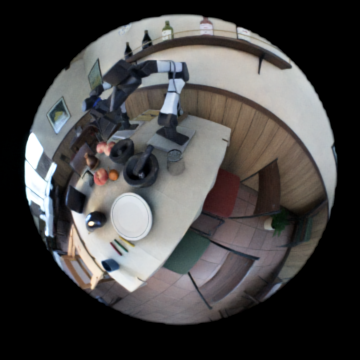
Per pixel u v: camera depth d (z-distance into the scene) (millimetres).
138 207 327
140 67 115
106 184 395
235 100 425
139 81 144
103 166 459
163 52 243
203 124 605
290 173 437
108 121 168
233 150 777
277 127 339
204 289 141
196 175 407
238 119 529
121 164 446
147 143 499
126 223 289
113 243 239
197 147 489
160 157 465
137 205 331
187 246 467
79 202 264
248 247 657
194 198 356
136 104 877
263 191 410
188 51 213
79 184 392
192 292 333
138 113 1005
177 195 366
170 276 543
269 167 417
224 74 300
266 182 412
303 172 275
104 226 277
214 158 450
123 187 387
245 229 814
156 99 725
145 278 156
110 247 223
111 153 390
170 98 341
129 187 387
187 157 458
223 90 400
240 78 265
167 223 309
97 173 348
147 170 381
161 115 391
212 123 615
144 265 202
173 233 289
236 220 903
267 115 333
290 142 305
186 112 621
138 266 194
